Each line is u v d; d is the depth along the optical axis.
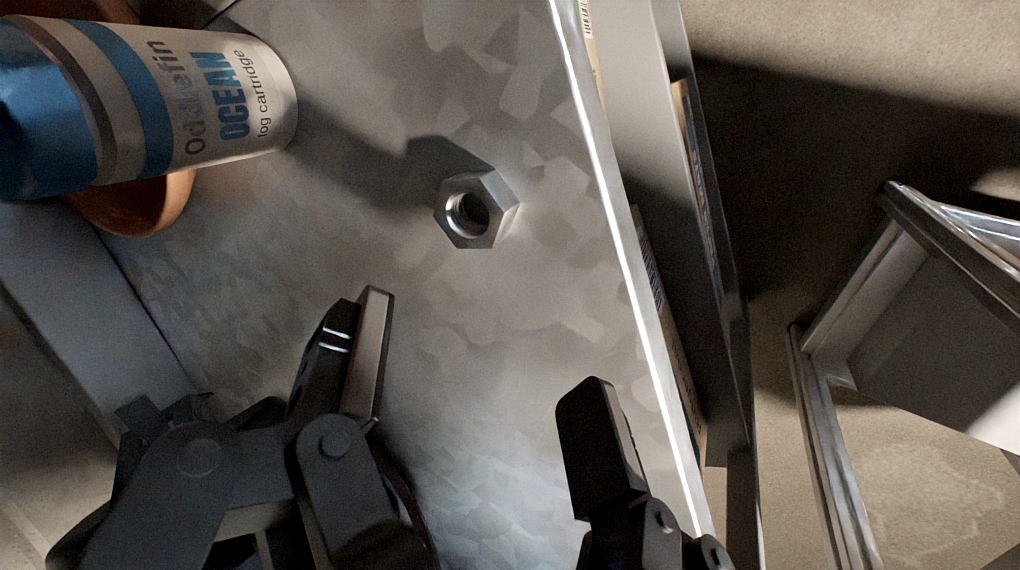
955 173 0.821
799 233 0.957
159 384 0.375
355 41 0.195
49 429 0.343
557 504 0.261
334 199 0.237
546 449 0.246
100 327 0.349
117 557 0.053
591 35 0.488
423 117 0.196
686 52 0.792
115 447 0.372
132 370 0.362
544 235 0.195
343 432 0.077
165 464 0.061
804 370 0.864
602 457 0.128
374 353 0.095
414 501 0.274
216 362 0.364
